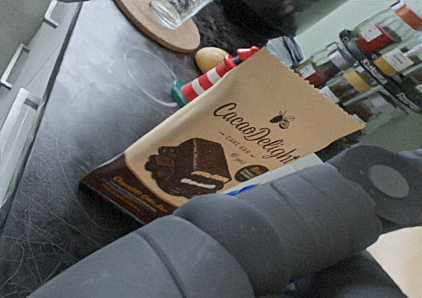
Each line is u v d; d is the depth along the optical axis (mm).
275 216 67
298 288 79
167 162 250
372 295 62
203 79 456
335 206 68
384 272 72
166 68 514
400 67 566
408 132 649
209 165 238
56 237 262
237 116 208
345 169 72
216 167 237
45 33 988
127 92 425
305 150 209
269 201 69
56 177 295
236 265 59
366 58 591
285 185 71
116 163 276
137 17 545
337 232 65
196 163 241
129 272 58
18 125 547
